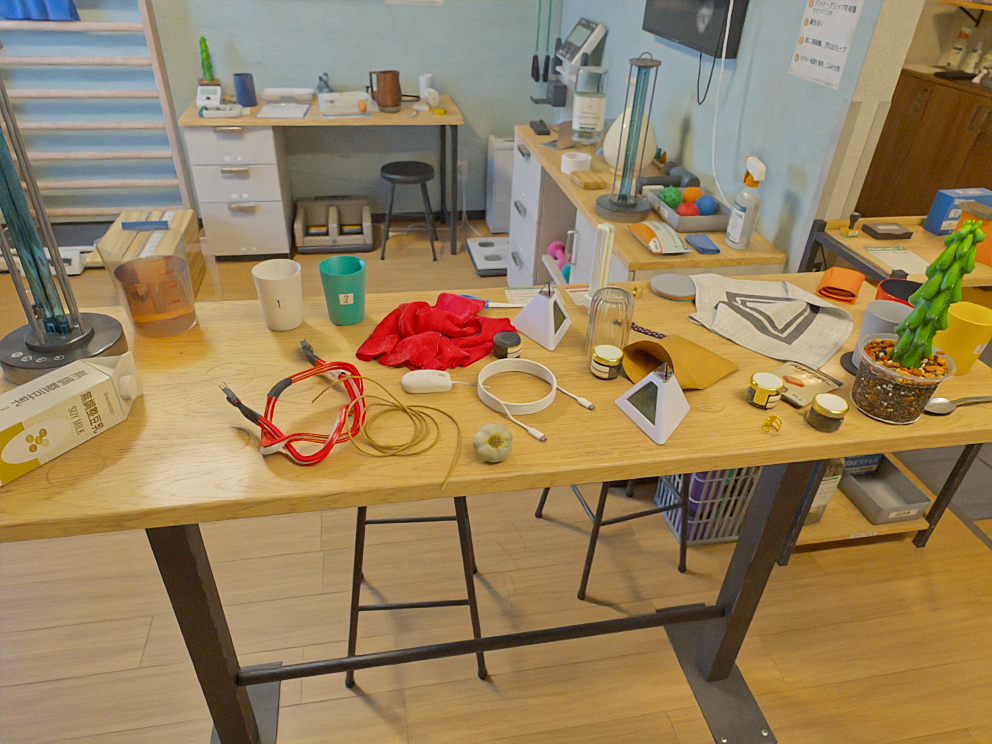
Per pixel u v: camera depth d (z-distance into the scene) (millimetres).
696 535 1975
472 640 1412
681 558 1878
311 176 3793
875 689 1628
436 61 3580
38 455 788
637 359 1033
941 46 4044
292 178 3780
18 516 729
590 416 918
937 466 2325
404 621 1736
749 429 907
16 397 790
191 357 1001
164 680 1578
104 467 798
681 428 903
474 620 1521
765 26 1826
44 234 919
